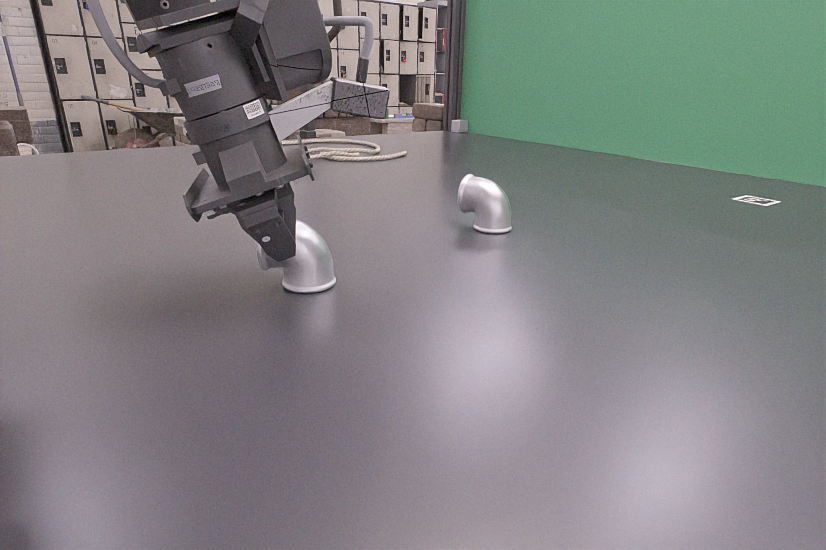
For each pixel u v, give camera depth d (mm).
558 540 207
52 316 381
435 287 447
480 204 594
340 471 240
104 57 4756
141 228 591
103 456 246
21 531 206
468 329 375
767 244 582
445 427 271
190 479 233
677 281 471
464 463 246
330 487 231
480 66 1512
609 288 453
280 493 227
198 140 369
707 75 1022
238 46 365
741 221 674
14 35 4412
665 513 221
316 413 280
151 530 207
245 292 429
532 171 988
